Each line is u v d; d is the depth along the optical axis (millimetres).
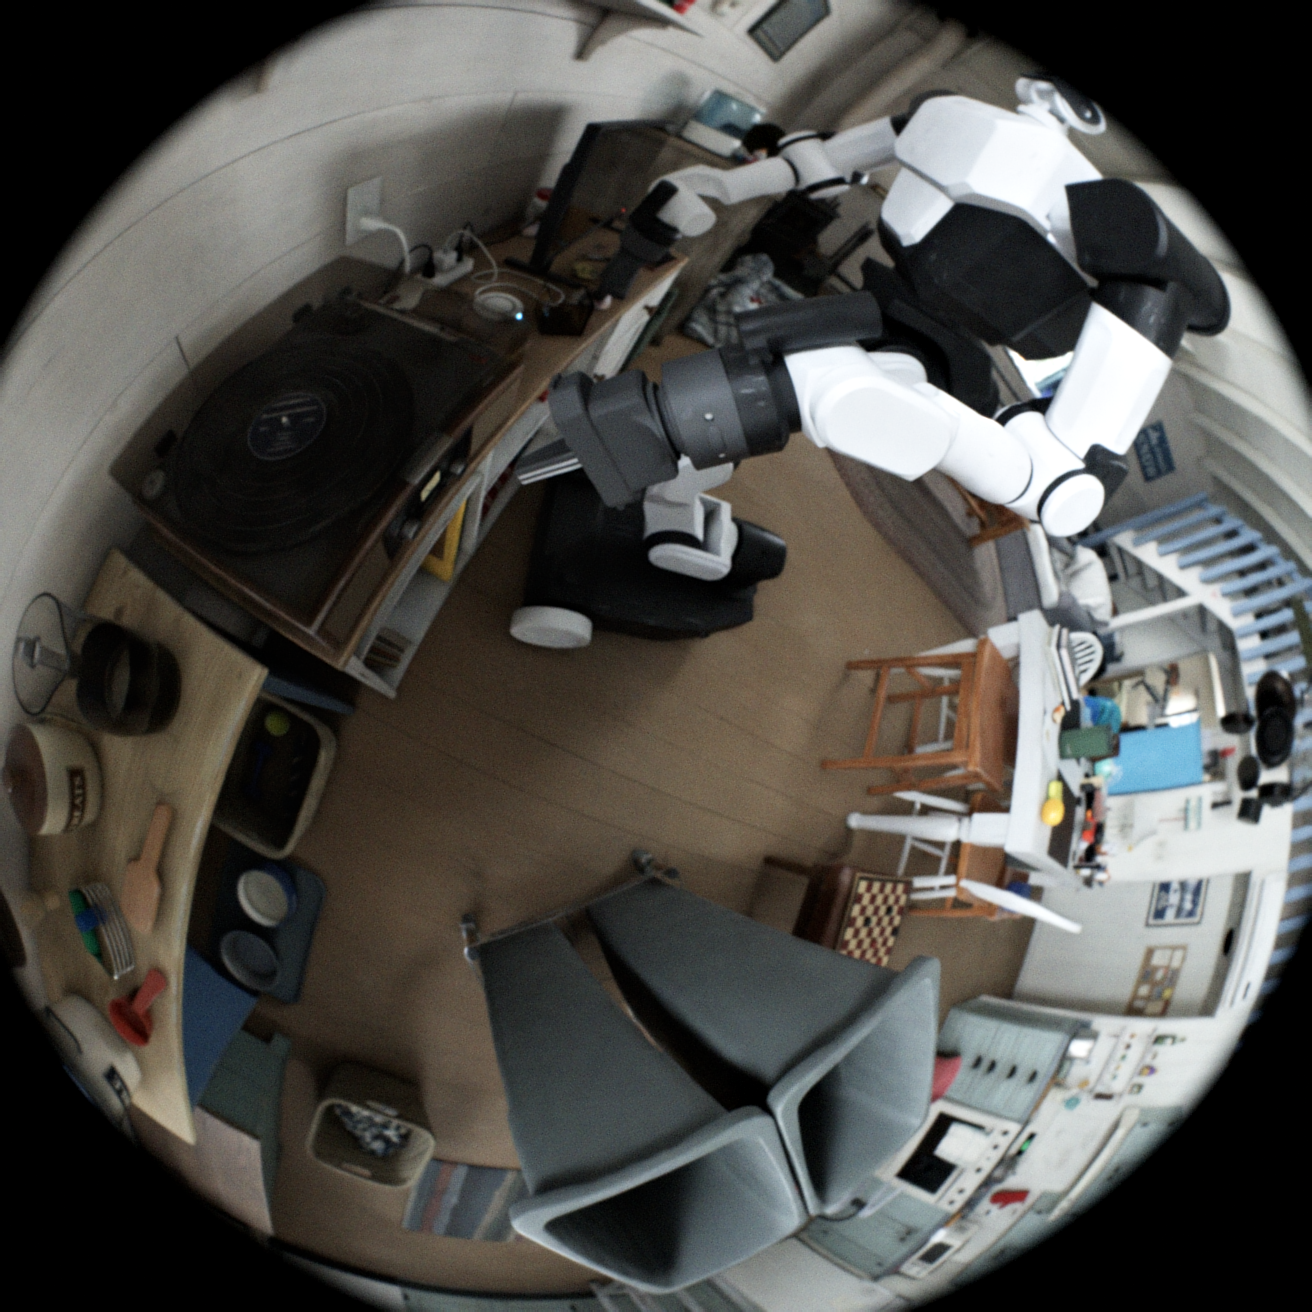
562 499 1036
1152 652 2315
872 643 1733
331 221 284
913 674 1428
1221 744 1279
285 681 473
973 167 122
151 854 215
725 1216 255
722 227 995
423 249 523
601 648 1211
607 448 292
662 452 292
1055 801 813
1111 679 2963
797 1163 231
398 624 927
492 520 1075
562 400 262
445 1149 619
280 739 796
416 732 961
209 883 612
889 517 2022
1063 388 217
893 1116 368
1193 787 1110
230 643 336
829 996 389
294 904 697
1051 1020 1139
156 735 267
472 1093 744
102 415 145
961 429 249
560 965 648
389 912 828
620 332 887
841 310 197
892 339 404
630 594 1088
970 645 1310
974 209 168
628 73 341
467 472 533
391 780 910
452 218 508
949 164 144
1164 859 1125
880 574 1870
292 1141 372
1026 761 929
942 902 1710
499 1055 411
